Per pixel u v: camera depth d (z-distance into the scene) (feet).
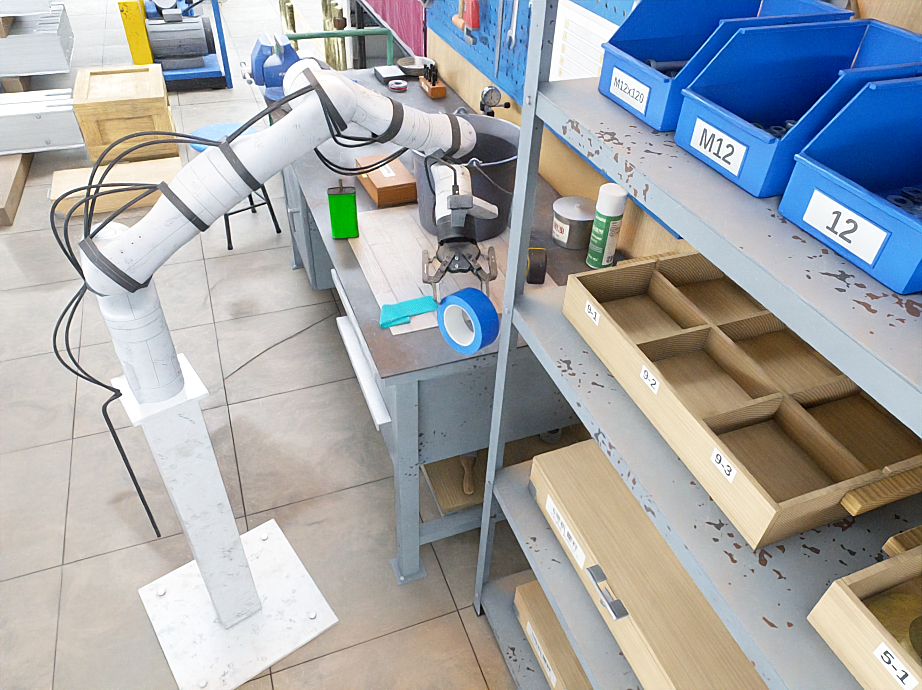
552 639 5.060
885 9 3.049
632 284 3.676
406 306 4.815
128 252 3.336
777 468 2.817
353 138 3.734
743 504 2.540
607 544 3.928
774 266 1.879
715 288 3.836
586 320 3.411
